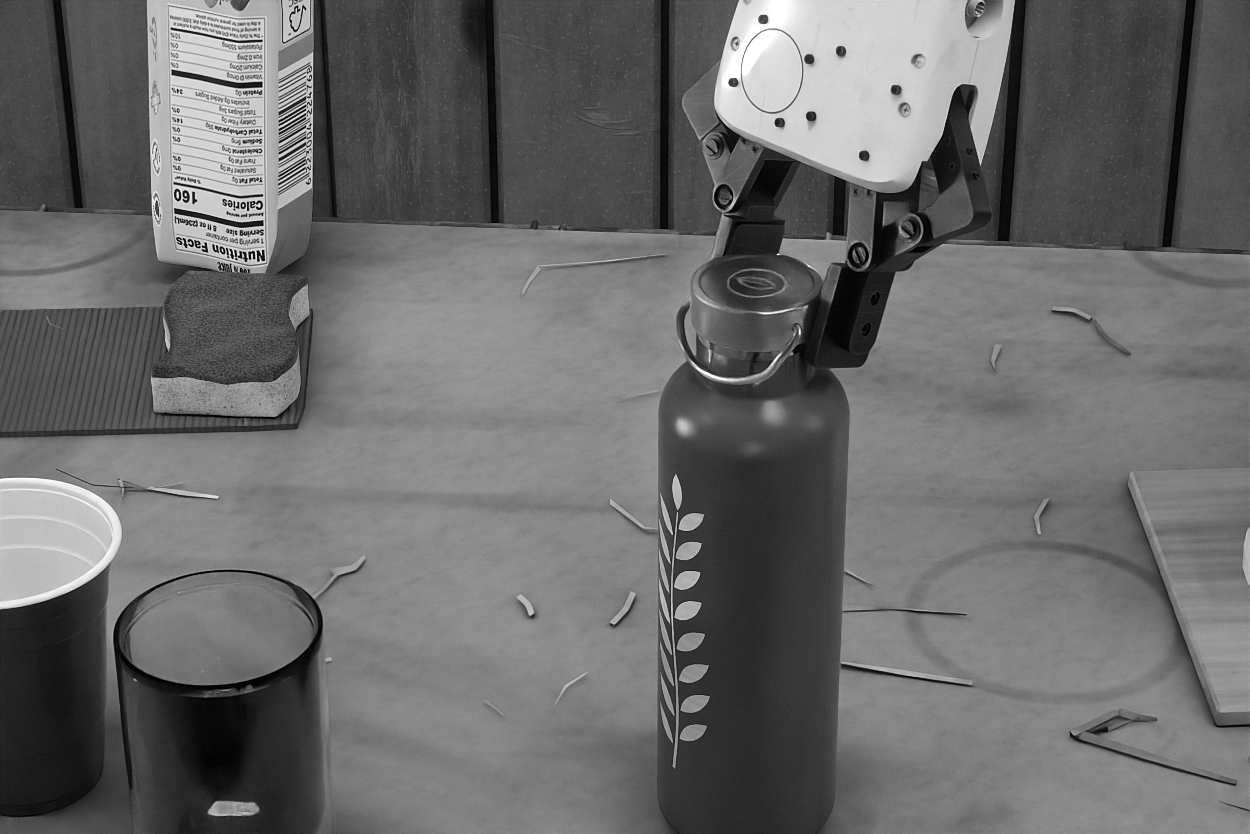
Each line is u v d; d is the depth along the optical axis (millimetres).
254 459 1511
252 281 1606
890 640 1377
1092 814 1270
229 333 1560
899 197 1134
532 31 3022
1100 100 3022
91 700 1259
